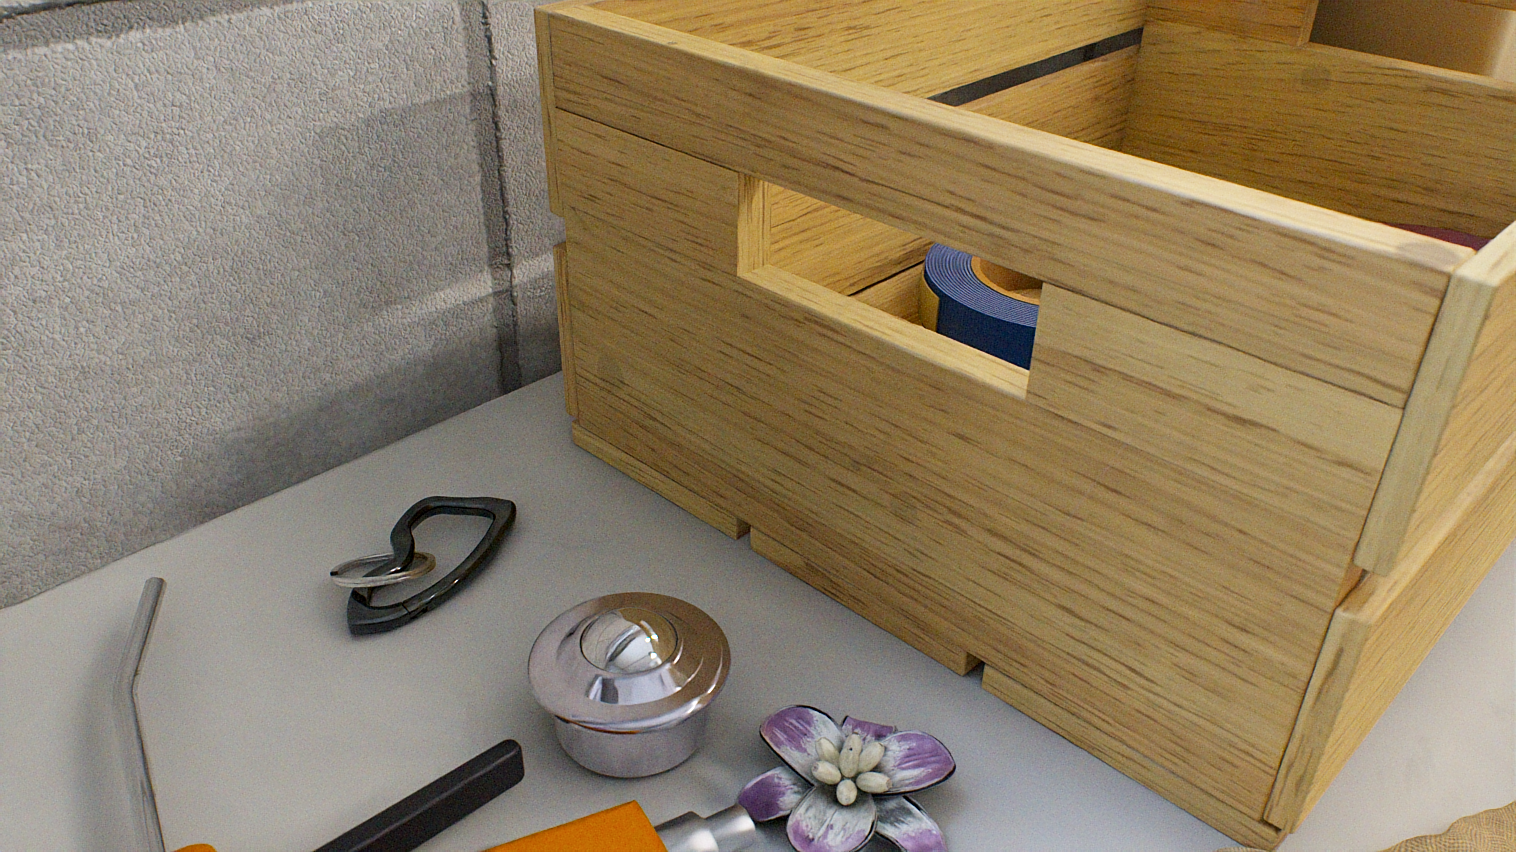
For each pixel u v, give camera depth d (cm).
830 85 31.3
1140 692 31.3
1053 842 30.9
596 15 37.0
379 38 42.1
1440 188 57.8
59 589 38.5
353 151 43.1
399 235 45.8
